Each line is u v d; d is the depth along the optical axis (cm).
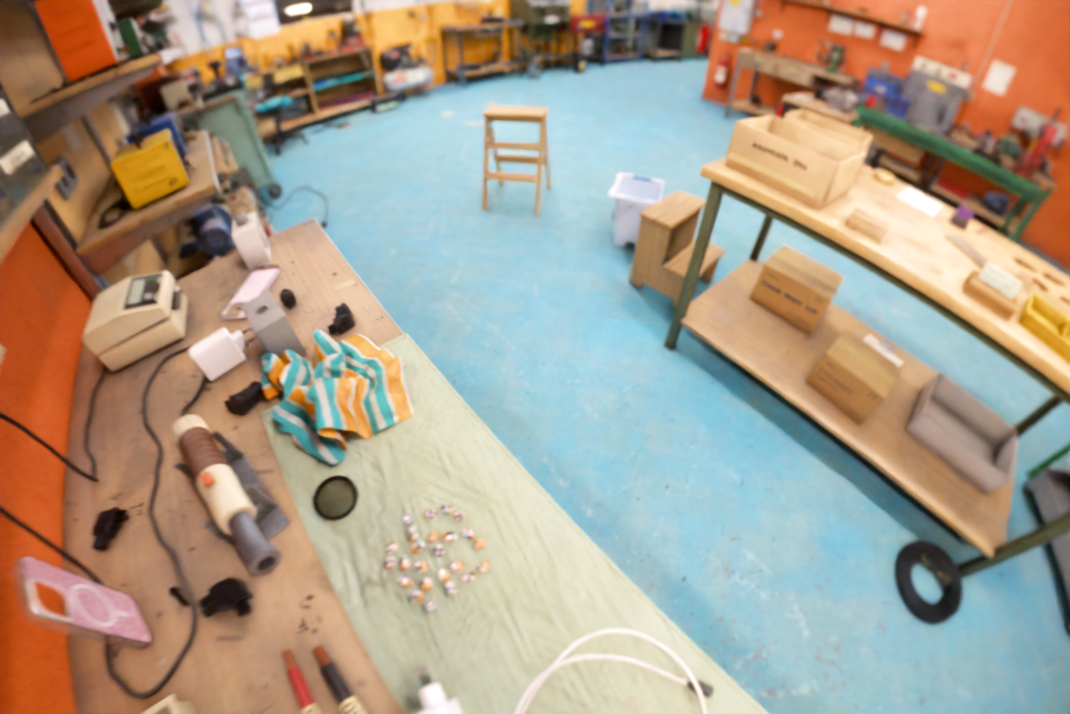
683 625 102.3
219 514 33.2
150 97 167.3
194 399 49.8
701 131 400.7
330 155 354.8
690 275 147.9
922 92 271.9
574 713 28.5
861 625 95.8
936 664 82.9
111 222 69.3
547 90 511.9
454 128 392.1
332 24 410.3
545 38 565.9
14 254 45.9
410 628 33.3
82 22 44.8
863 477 131.2
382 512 41.4
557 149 343.8
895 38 297.8
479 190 285.2
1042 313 72.1
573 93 500.6
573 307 196.6
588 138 366.6
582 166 316.7
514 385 164.1
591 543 39.5
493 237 240.0
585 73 610.0
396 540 39.3
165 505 39.5
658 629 33.4
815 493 128.5
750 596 106.5
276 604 33.7
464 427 49.2
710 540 119.9
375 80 455.4
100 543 33.3
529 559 38.4
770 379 141.6
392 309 195.9
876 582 104.3
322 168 331.8
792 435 145.9
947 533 111.7
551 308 196.0
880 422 126.5
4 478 29.8
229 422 48.6
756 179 112.7
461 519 40.2
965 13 234.5
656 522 125.0
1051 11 175.8
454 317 191.6
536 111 228.2
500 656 32.0
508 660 31.7
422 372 55.1
